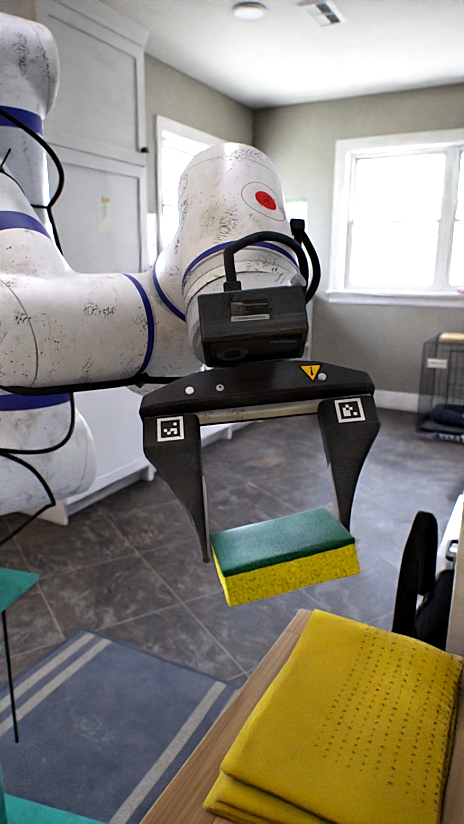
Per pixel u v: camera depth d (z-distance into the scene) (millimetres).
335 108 4519
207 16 3027
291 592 2075
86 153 2406
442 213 4384
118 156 2580
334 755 393
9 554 2329
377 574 2200
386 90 4280
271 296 354
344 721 423
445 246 4422
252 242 412
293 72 3903
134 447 2964
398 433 4066
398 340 4659
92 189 2474
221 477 3198
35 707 1517
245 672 1663
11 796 1244
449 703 449
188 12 2980
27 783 1291
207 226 457
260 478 3187
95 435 2687
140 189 2743
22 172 831
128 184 2675
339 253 4731
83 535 2499
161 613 1943
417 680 463
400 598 686
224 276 427
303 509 2785
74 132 2343
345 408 399
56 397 905
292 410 413
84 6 2273
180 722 1472
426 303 4482
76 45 2294
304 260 470
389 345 4702
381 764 385
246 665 1692
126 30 2502
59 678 1625
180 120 3954
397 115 4314
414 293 4480
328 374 407
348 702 442
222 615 1935
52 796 1260
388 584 2131
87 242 2487
